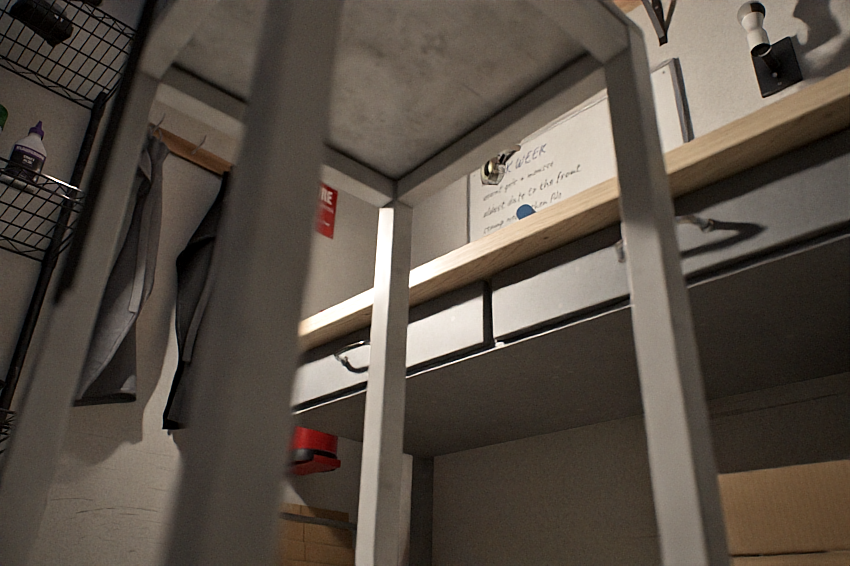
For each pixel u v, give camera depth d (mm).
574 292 1060
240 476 279
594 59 761
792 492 852
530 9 725
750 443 1362
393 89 837
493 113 869
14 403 1541
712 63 1750
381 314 913
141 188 1834
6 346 1566
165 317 1863
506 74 809
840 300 958
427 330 1281
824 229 824
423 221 2412
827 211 824
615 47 723
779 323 1032
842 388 1278
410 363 1283
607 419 1498
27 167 1454
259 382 299
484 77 814
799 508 843
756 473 886
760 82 1611
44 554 1490
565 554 1569
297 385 311
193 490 278
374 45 775
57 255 1637
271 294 319
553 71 802
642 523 1464
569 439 1668
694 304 983
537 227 1088
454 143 919
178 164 2047
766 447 1338
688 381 560
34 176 1404
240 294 309
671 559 510
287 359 313
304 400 1497
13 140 1725
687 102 1764
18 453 571
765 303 974
